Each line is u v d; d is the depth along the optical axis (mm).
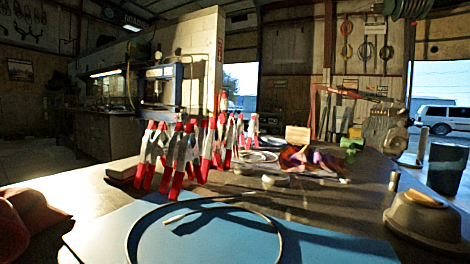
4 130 3480
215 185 398
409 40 3701
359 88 4518
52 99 3026
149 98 2609
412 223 207
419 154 3408
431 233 191
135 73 2749
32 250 167
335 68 4911
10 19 3404
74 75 4268
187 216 271
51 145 3265
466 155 1711
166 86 2458
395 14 3116
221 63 2173
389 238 216
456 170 1754
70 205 258
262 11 5561
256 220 270
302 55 5006
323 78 4700
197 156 363
